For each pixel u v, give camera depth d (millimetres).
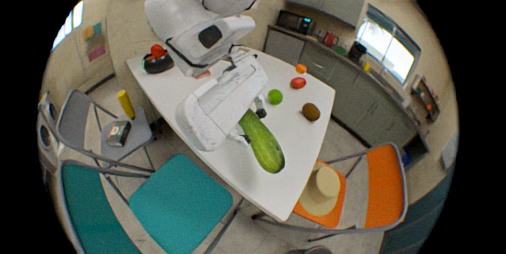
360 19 947
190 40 124
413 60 587
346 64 1187
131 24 396
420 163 662
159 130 1049
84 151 217
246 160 268
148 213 344
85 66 811
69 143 137
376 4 548
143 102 840
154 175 455
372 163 433
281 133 337
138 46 547
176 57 145
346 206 889
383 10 524
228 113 180
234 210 773
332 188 473
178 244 304
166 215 366
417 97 757
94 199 134
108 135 448
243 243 649
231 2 128
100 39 832
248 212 808
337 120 1721
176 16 111
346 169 1188
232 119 184
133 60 524
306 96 502
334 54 1221
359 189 1024
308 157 300
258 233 712
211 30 110
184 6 107
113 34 331
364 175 1161
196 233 353
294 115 399
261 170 259
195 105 139
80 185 107
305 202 498
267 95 408
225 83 181
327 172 526
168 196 418
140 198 371
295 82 488
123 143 490
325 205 492
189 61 140
